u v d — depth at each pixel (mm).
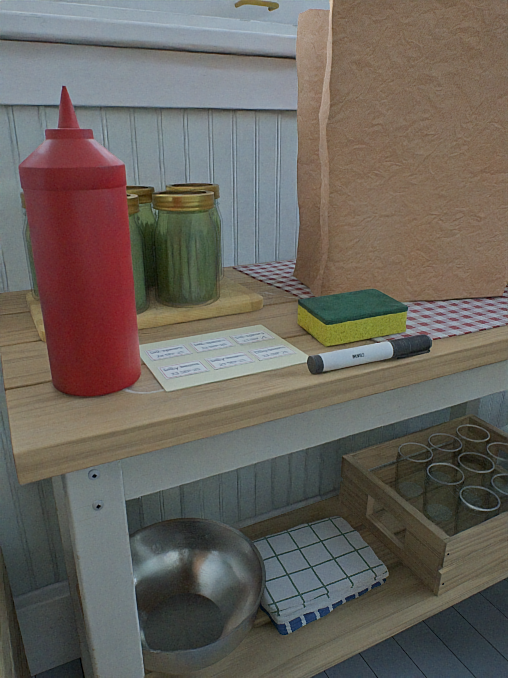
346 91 581
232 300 652
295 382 468
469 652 1032
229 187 866
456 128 619
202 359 512
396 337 567
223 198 867
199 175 837
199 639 770
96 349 426
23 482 373
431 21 569
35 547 919
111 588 465
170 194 621
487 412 1390
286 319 628
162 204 586
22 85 677
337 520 957
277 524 1003
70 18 653
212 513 1076
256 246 923
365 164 614
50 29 647
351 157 609
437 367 533
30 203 392
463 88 600
